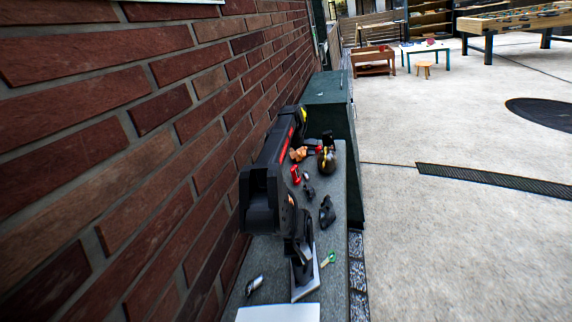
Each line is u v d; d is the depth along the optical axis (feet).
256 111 2.473
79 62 1.045
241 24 2.375
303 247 1.754
